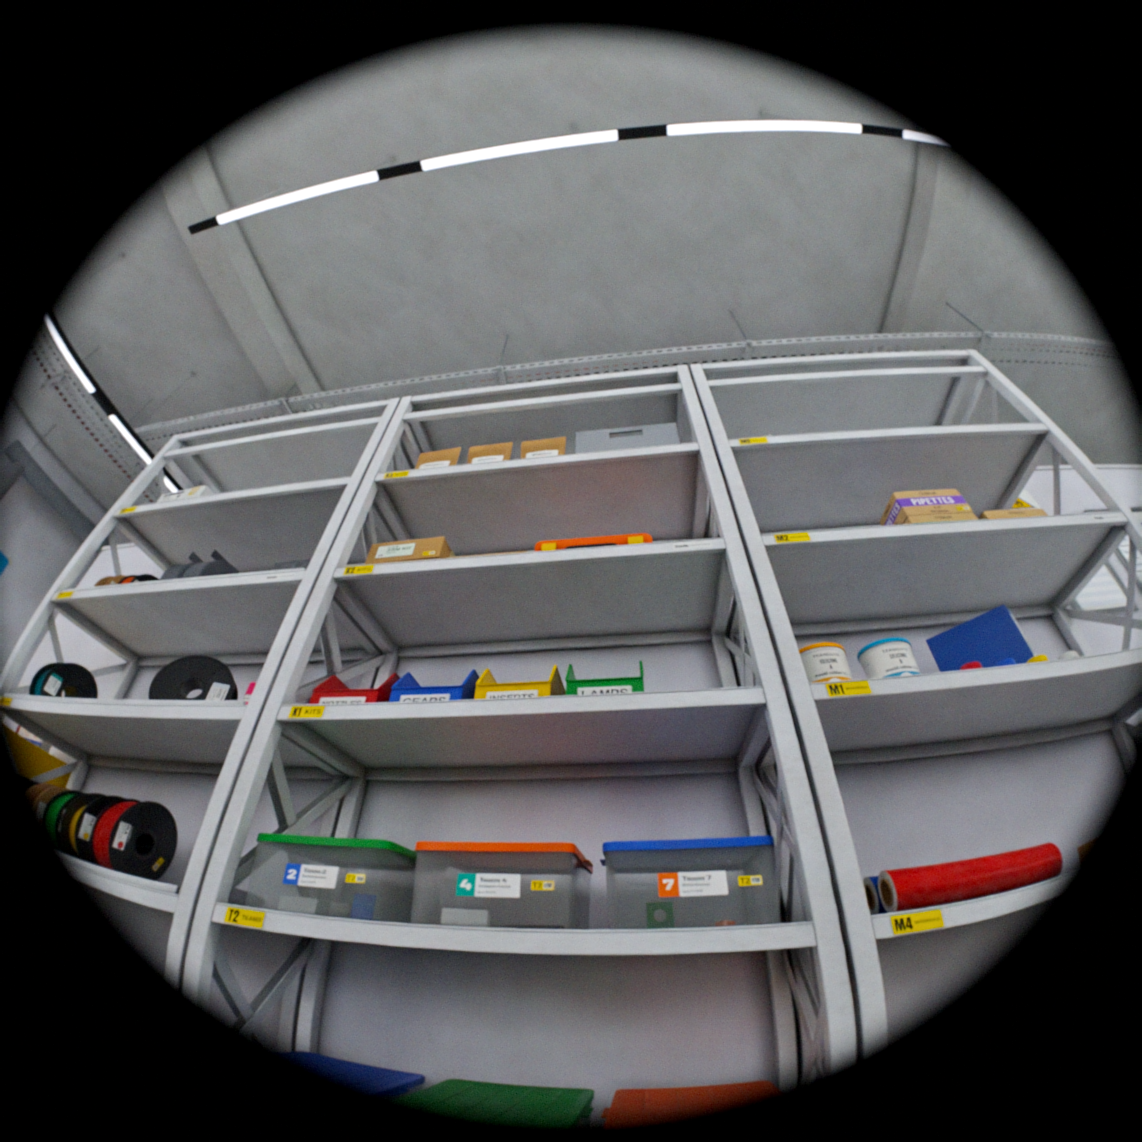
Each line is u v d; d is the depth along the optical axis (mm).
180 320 2713
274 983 877
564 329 2838
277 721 971
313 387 3037
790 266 2516
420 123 2009
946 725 1053
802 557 1186
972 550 1155
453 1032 899
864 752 1153
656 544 1151
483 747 1144
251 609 1389
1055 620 1308
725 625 1367
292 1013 898
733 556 1094
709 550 1125
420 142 2077
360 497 1414
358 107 1924
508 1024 903
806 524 1633
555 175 2209
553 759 1203
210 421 2827
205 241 2189
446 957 1001
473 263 2544
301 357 2914
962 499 1216
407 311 2747
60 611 1372
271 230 2358
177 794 1316
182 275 2499
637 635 1459
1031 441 1332
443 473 1445
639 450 1397
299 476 2080
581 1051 857
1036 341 2322
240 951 1027
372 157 2117
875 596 1307
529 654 1496
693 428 1444
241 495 1519
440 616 1402
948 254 2204
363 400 2746
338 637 1499
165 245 2347
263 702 998
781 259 2490
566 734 1073
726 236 2414
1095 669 802
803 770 780
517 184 2241
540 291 2666
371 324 2802
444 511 1606
